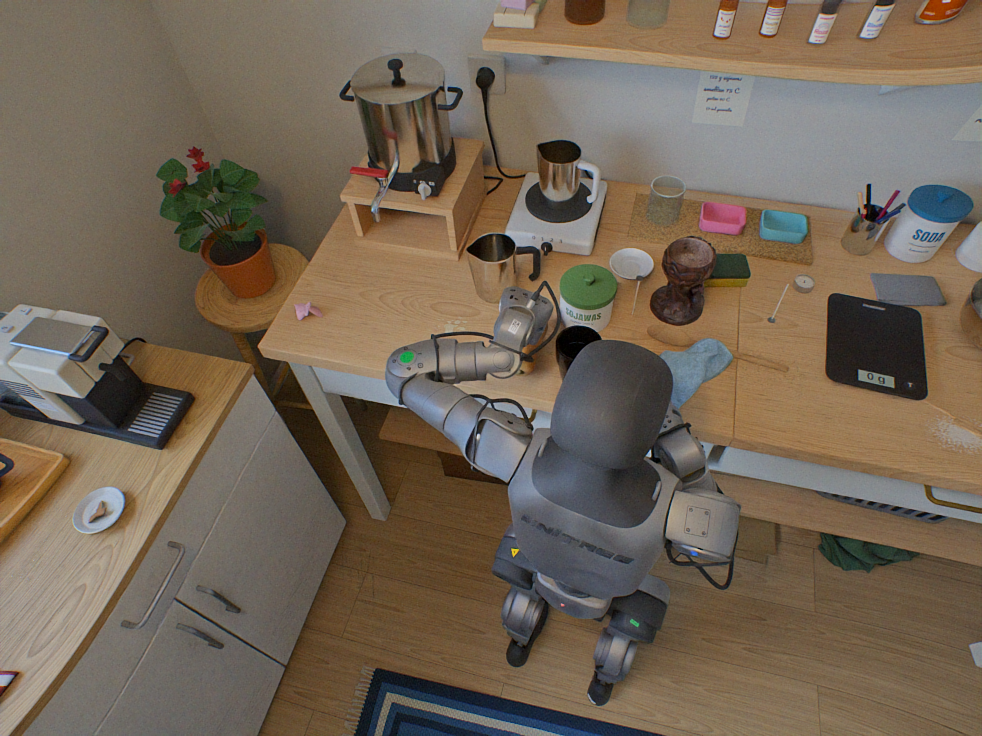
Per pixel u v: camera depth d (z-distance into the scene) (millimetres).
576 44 1021
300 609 1640
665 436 862
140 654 1044
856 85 1157
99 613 936
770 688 1600
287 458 1426
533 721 1576
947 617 1689
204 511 1152
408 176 1195
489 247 1210
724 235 1297
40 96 1204
